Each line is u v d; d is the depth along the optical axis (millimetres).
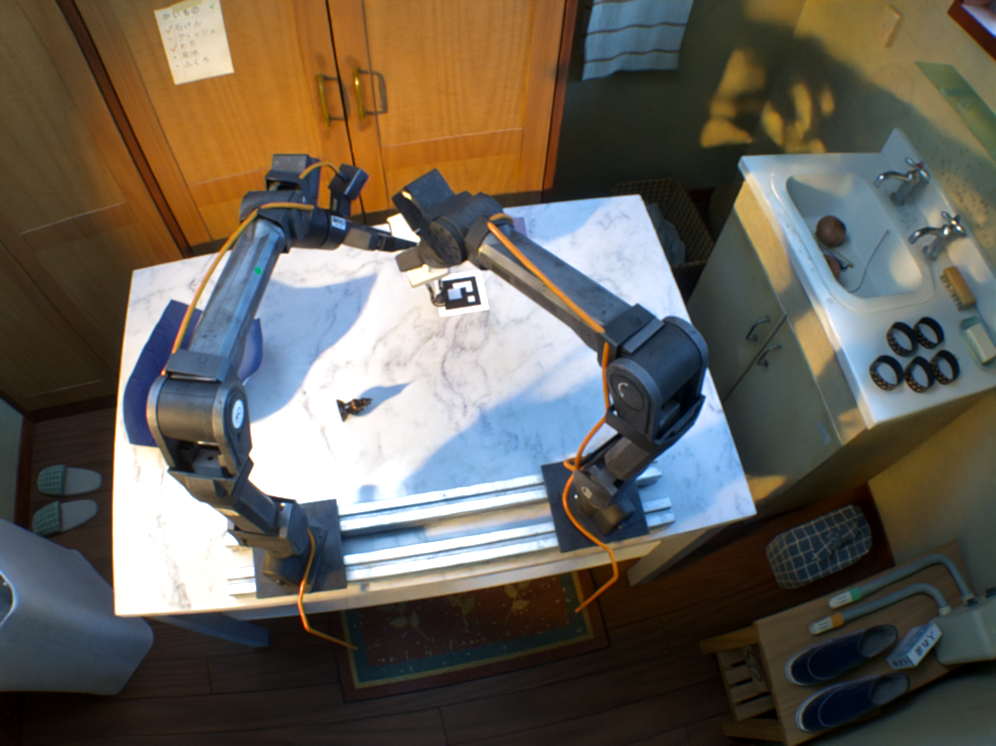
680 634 1601
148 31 848
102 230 1193
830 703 1081
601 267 1226
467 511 957
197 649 1512
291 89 1050
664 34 1515
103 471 1726
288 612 1369
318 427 1051
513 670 1542
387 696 1494
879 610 1230
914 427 1263
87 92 898
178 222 1249
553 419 1076
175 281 1177
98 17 789
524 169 1373
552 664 1558
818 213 1436
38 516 1592
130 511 960
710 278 1682
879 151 1441
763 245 1386
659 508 969
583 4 1483
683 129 1966
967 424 1299
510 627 1595
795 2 1542
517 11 1014
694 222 2048
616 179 2127
